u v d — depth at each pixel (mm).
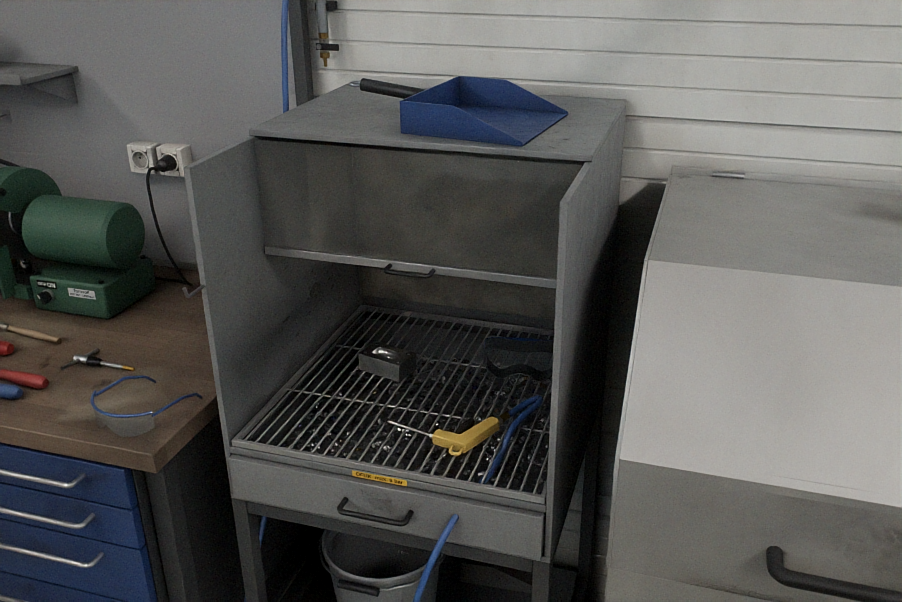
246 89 1951
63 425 1538
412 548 2070
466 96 1636
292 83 1865
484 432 1516
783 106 1630
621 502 1231
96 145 2086
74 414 1570
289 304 1691
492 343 1715
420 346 2029
